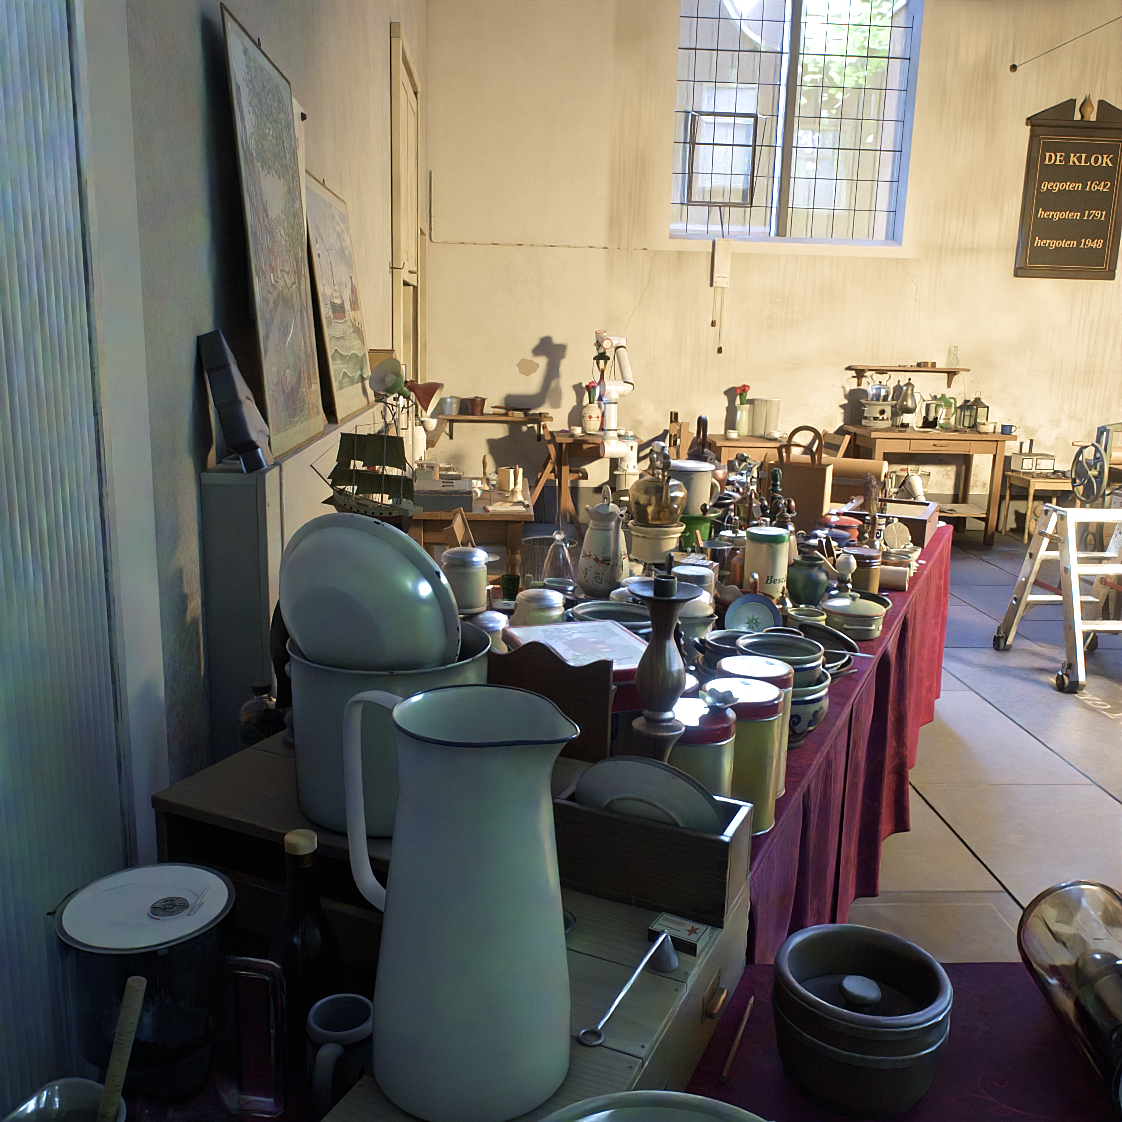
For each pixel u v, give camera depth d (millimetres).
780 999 1043
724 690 1589
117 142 1410
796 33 7847
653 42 7664
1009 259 8150
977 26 7769
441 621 1080
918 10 7822
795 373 8245
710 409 8267
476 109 7693
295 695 1136
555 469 8006
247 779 1258
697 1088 1052
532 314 8031
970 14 7748
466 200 7825
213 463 2041
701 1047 1089
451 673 1107
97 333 1199
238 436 1884
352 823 903
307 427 2481
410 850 801
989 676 4844
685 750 1447
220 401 1889
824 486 3923
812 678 1882
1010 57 7830
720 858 1081
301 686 1118
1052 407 8423
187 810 1188
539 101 7706
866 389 8304
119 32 1412
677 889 1109
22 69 1023
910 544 3578
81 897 882
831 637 2422
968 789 3611
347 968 1232
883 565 3229
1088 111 7859
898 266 8113
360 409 3444
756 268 8054
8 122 995
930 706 4027
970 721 4262
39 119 1055
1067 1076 1084
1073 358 8347
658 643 1301
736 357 8191
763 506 3442
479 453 8236
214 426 2044
